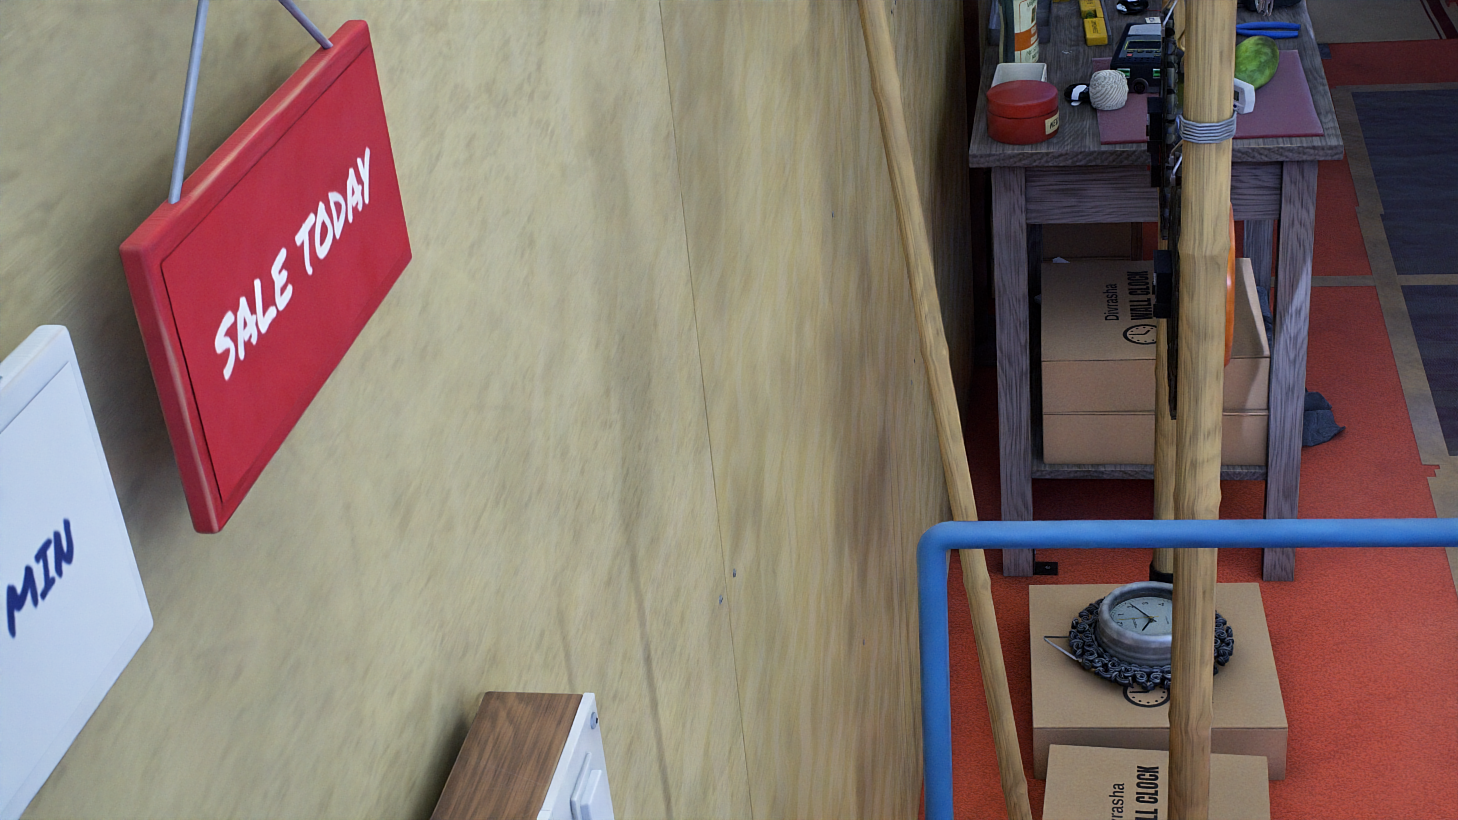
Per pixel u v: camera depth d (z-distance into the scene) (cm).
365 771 69.3
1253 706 271.5
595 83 100.1
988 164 281.9
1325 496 332.3
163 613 54.4
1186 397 197.1
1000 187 286.6
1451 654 292.4
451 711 78.4
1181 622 210.7
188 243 49.8
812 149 173.6
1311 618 303.2
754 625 145.6
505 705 78.3
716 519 131.4
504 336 85.1
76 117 49.8
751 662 144.4
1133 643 275.7
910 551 260.7
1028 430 306.2
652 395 112.8
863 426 210.3
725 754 134.7
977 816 271.2
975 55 360.0
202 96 56.7
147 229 48.5
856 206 204.0
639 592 109.8
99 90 50.9
